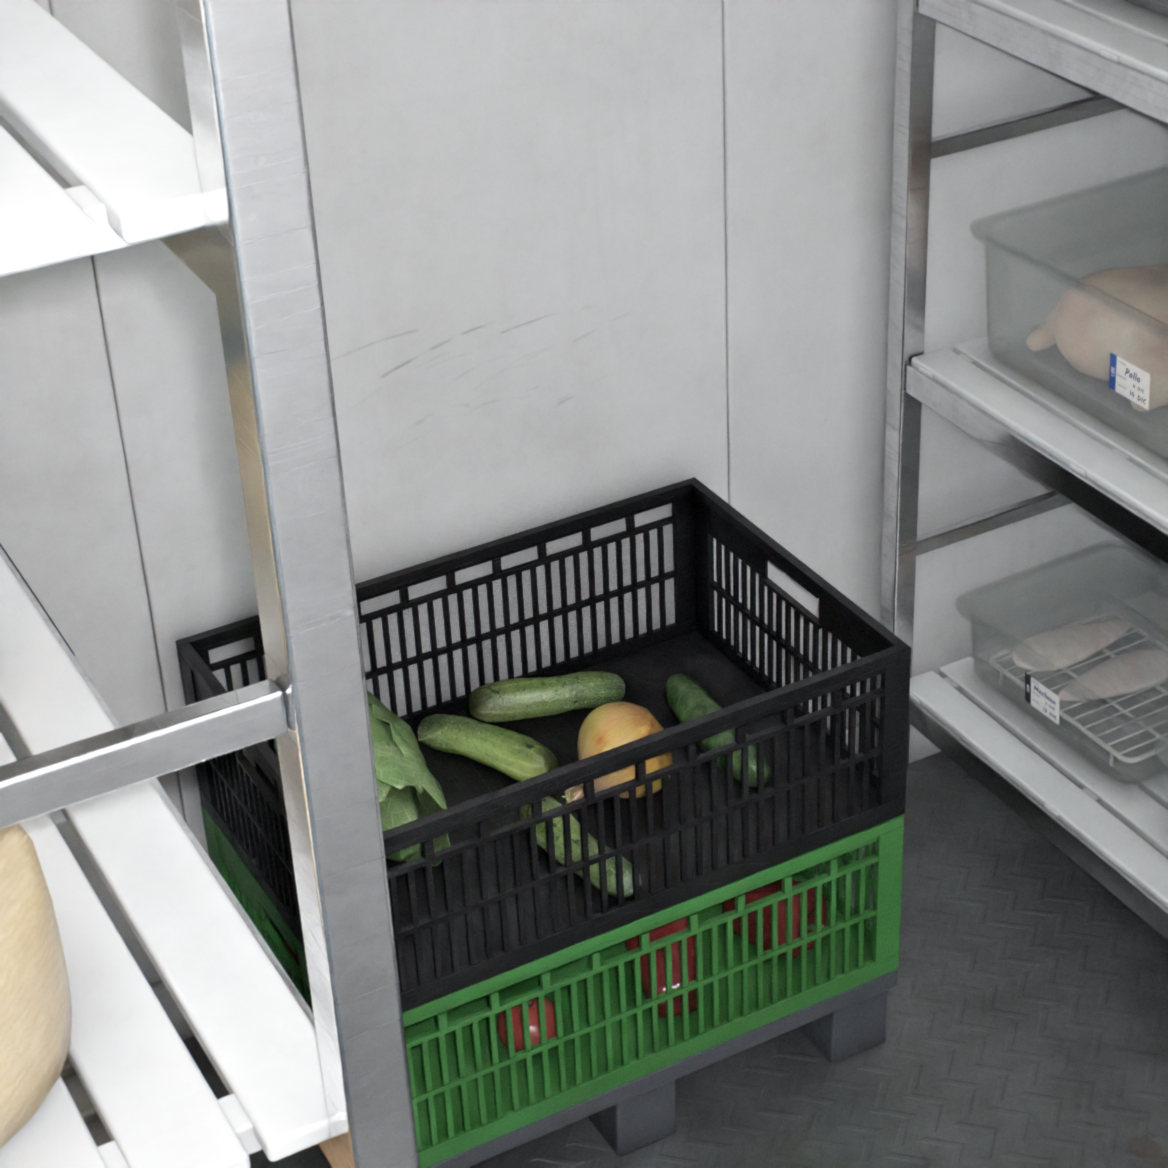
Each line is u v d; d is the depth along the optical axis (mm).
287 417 814
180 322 2185
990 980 2598
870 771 2383
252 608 2368
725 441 2571
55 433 2174
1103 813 2569
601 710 2355
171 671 2355
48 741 1275
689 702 2458
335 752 891
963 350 2586
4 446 2155
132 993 1097
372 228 2239
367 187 2216
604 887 2196
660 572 2584
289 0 746
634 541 2545
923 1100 2446
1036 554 2895
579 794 2365
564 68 2262
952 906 2708
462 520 2446
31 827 1210
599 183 2340
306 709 875
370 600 2435
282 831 2175
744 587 2513
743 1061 2507
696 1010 2408
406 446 2370
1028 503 2790
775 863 2295
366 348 2296
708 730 2167
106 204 798
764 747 2453
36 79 903
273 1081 1043
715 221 2430
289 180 774
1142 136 2667
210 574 2326
